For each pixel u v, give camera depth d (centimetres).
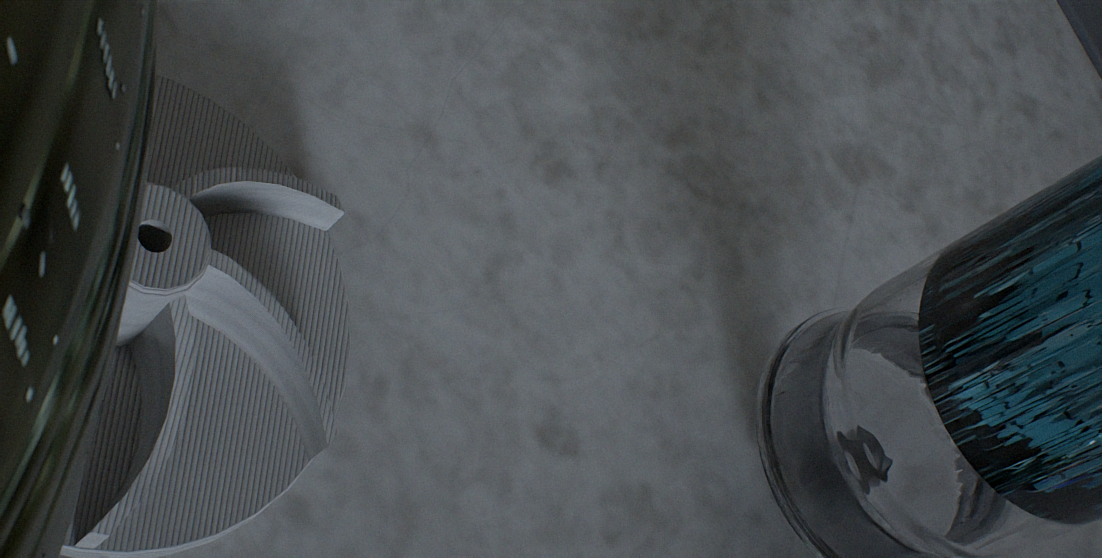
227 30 19.7
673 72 22.7
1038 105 26.0
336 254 19.0
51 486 6.9
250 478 17.6
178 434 17.4
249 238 18.6
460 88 20.9
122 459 17.0
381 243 19.6
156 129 18.5
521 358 20.0
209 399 17.7
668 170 22.0
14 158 5.7
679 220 21.8
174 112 18.7
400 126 20.3
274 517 17.8
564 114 21.5
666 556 20.0
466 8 21.4
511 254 20.4
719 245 22.0
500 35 21.5
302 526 18.0
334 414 18.3
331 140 19.8
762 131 23.0
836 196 23.3
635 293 21.1
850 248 23.1
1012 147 25.3
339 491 18.3
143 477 16.4
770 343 21.8
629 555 19.7
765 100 23.3
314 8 20.3
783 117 23.3
